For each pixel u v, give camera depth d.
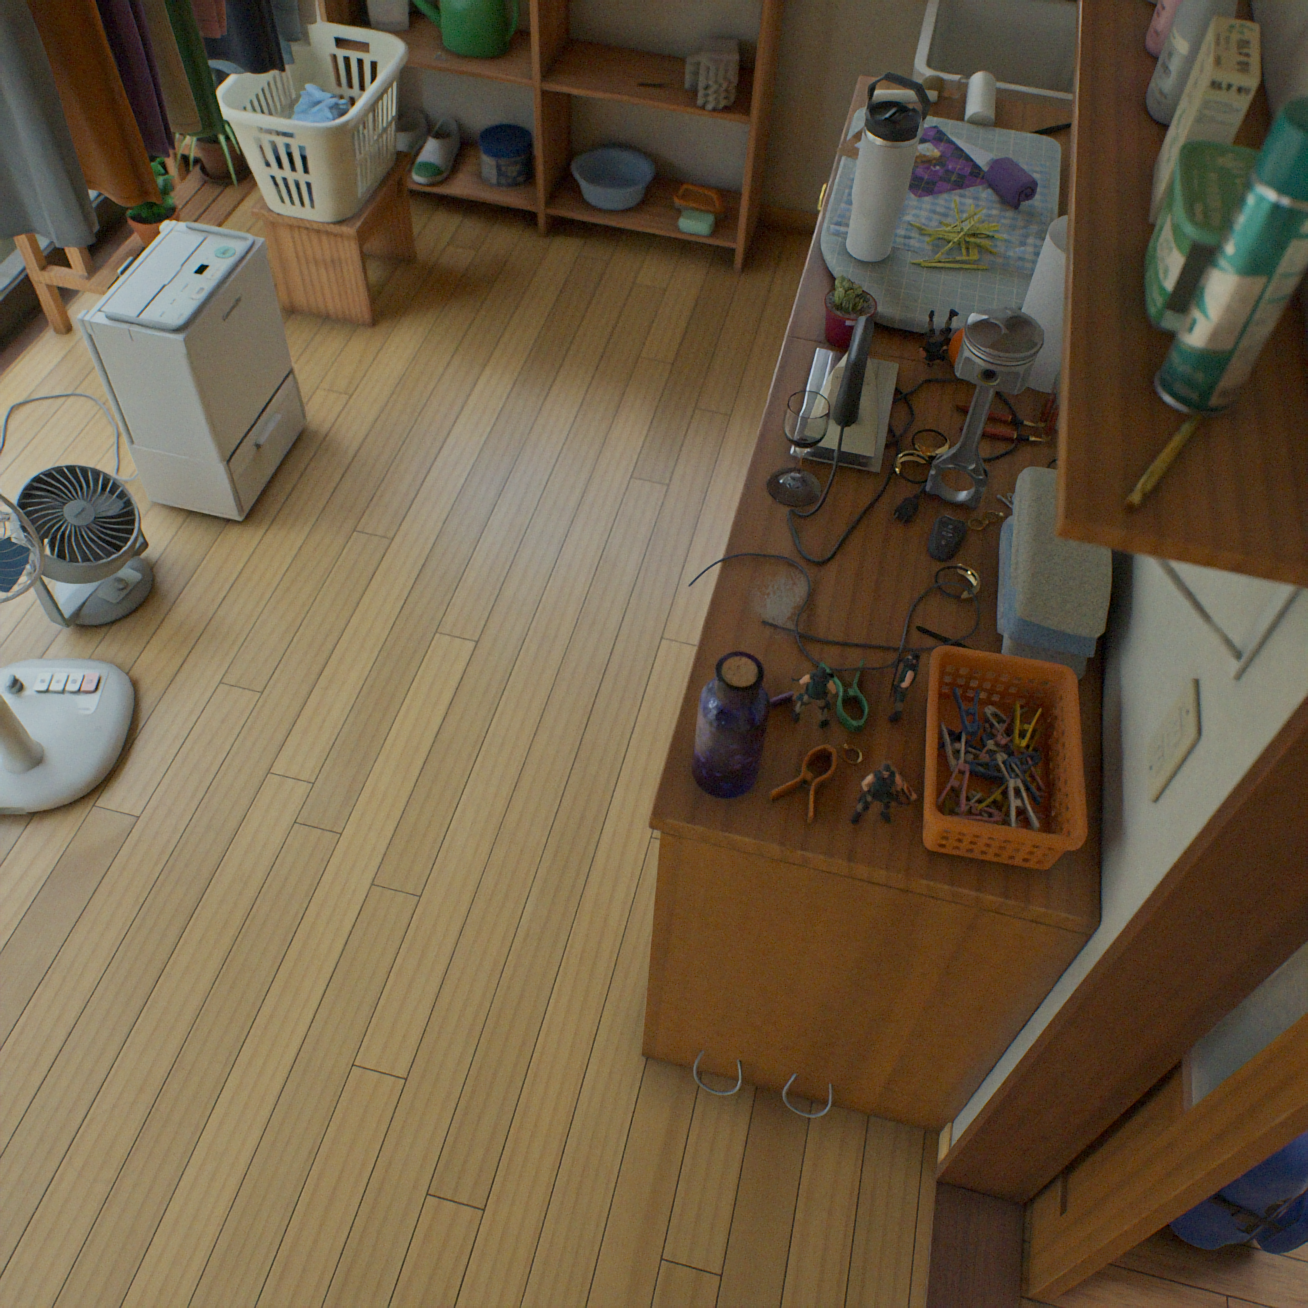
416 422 2.823
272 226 2.871
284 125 2.565
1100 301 1.064
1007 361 1.434
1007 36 2.818
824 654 1.494
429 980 1.971
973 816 1.324
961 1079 1.682
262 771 2.203
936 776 1.386
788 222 3.403
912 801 1.366
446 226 3.338
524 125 3.376
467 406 2.868
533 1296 1.690
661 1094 1.876
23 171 1.750
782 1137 1.845
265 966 1.971
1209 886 1.057
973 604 1.561
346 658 2.376
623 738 2.293
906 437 1.760
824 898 1.382
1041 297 1.748
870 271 1.966
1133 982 1.217
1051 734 1.407
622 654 2.421
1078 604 1.418
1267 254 0.858
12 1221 1.713
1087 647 1.441
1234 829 0.987
